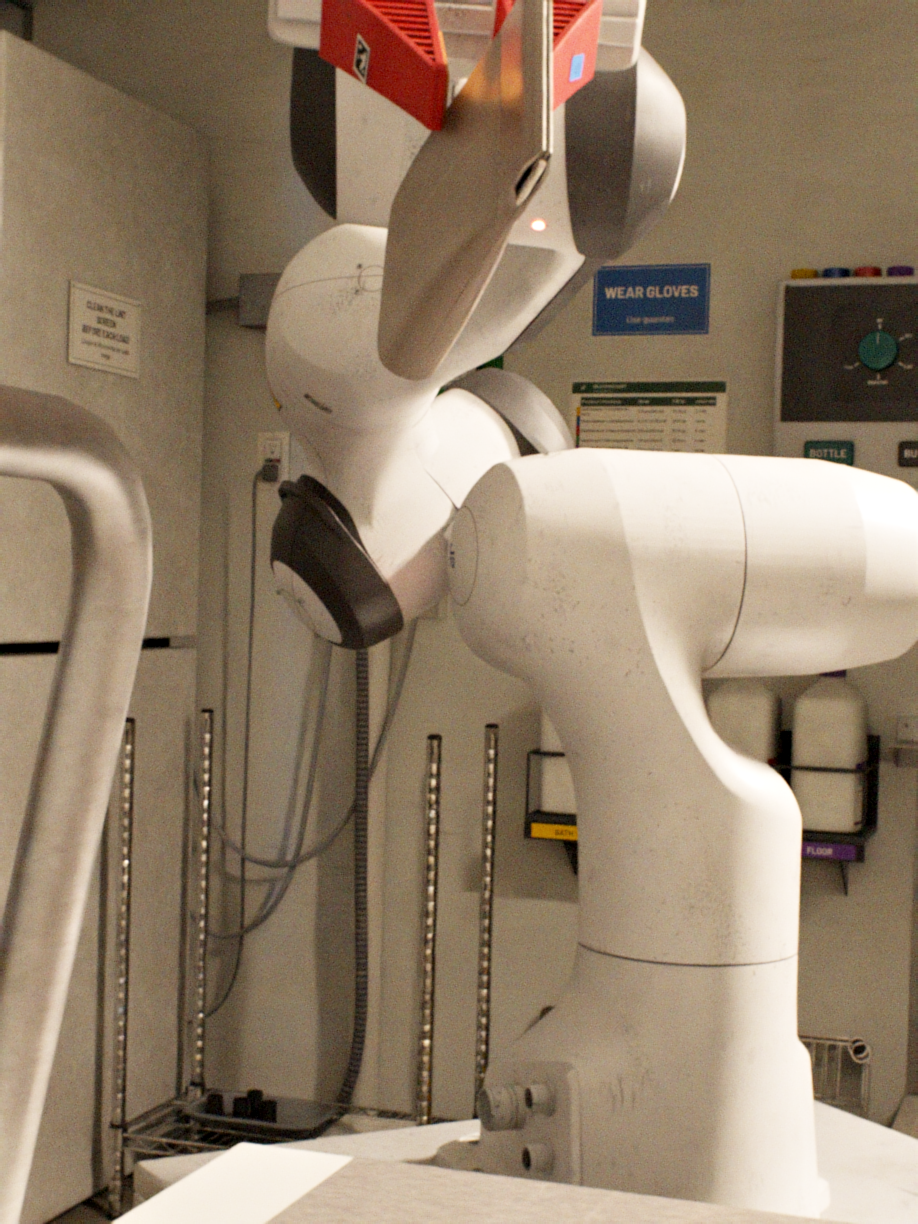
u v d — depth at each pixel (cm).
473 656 367.6
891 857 342.4
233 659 383.9
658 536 90.9
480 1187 67.5
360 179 87.0
